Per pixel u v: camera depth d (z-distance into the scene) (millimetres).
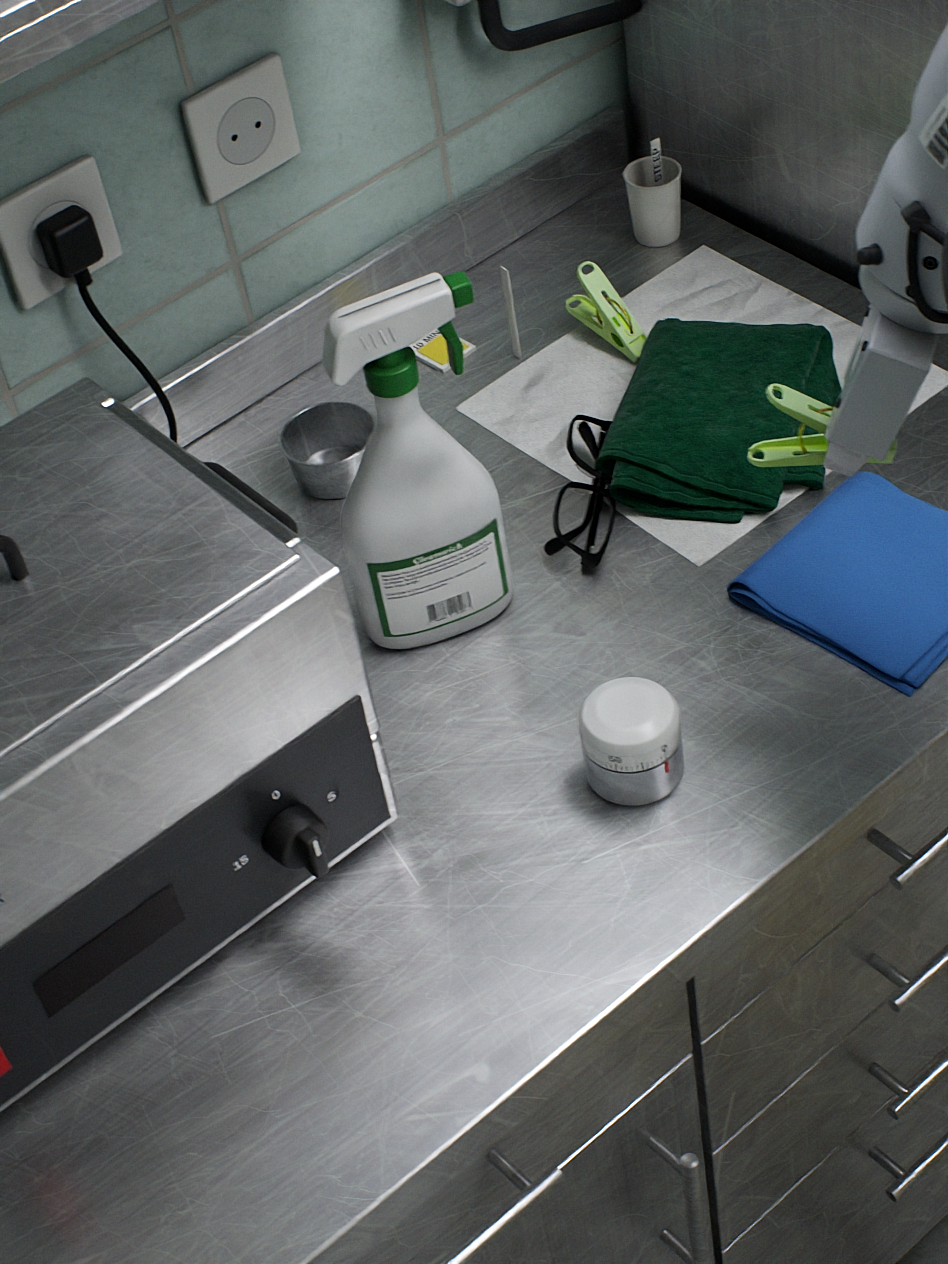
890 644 1404
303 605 1186
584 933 1284
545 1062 1225
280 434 1581
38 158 1451
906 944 1573
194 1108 1232
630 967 1262
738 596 1458
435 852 1341
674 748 1326
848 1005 1558
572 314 1679
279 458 1626
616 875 1311
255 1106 1228
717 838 1321
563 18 1669
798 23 1581
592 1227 1457
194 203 1559
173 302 1593
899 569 1454
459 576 1431
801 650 1421
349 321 1293
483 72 1685
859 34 1538
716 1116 1501
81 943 1200
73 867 1167
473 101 1693
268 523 1225
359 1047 1247
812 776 1345
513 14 1676
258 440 1644
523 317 1709
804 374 1569
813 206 1686
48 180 1453
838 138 1618
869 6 1514
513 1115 1228
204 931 1268
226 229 1593
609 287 1645
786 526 1505
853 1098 1652
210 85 1517
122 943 1222
